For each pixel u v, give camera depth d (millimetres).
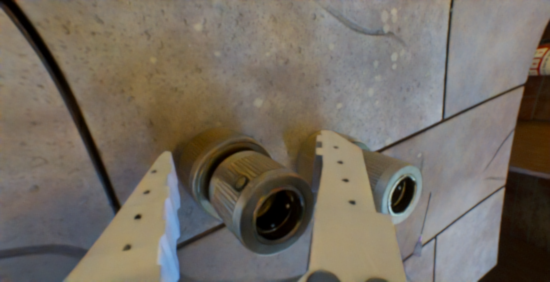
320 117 165
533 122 1561
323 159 100
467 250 326
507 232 1890
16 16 100
